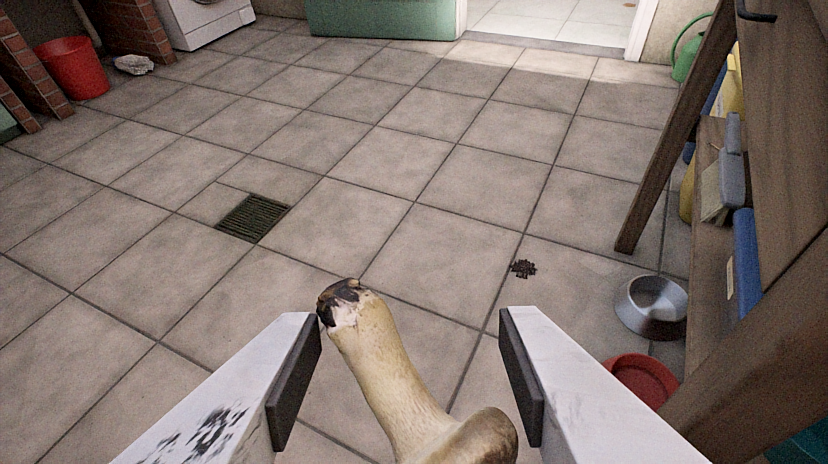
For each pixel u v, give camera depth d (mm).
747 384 271
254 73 2341
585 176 1528
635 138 1677
